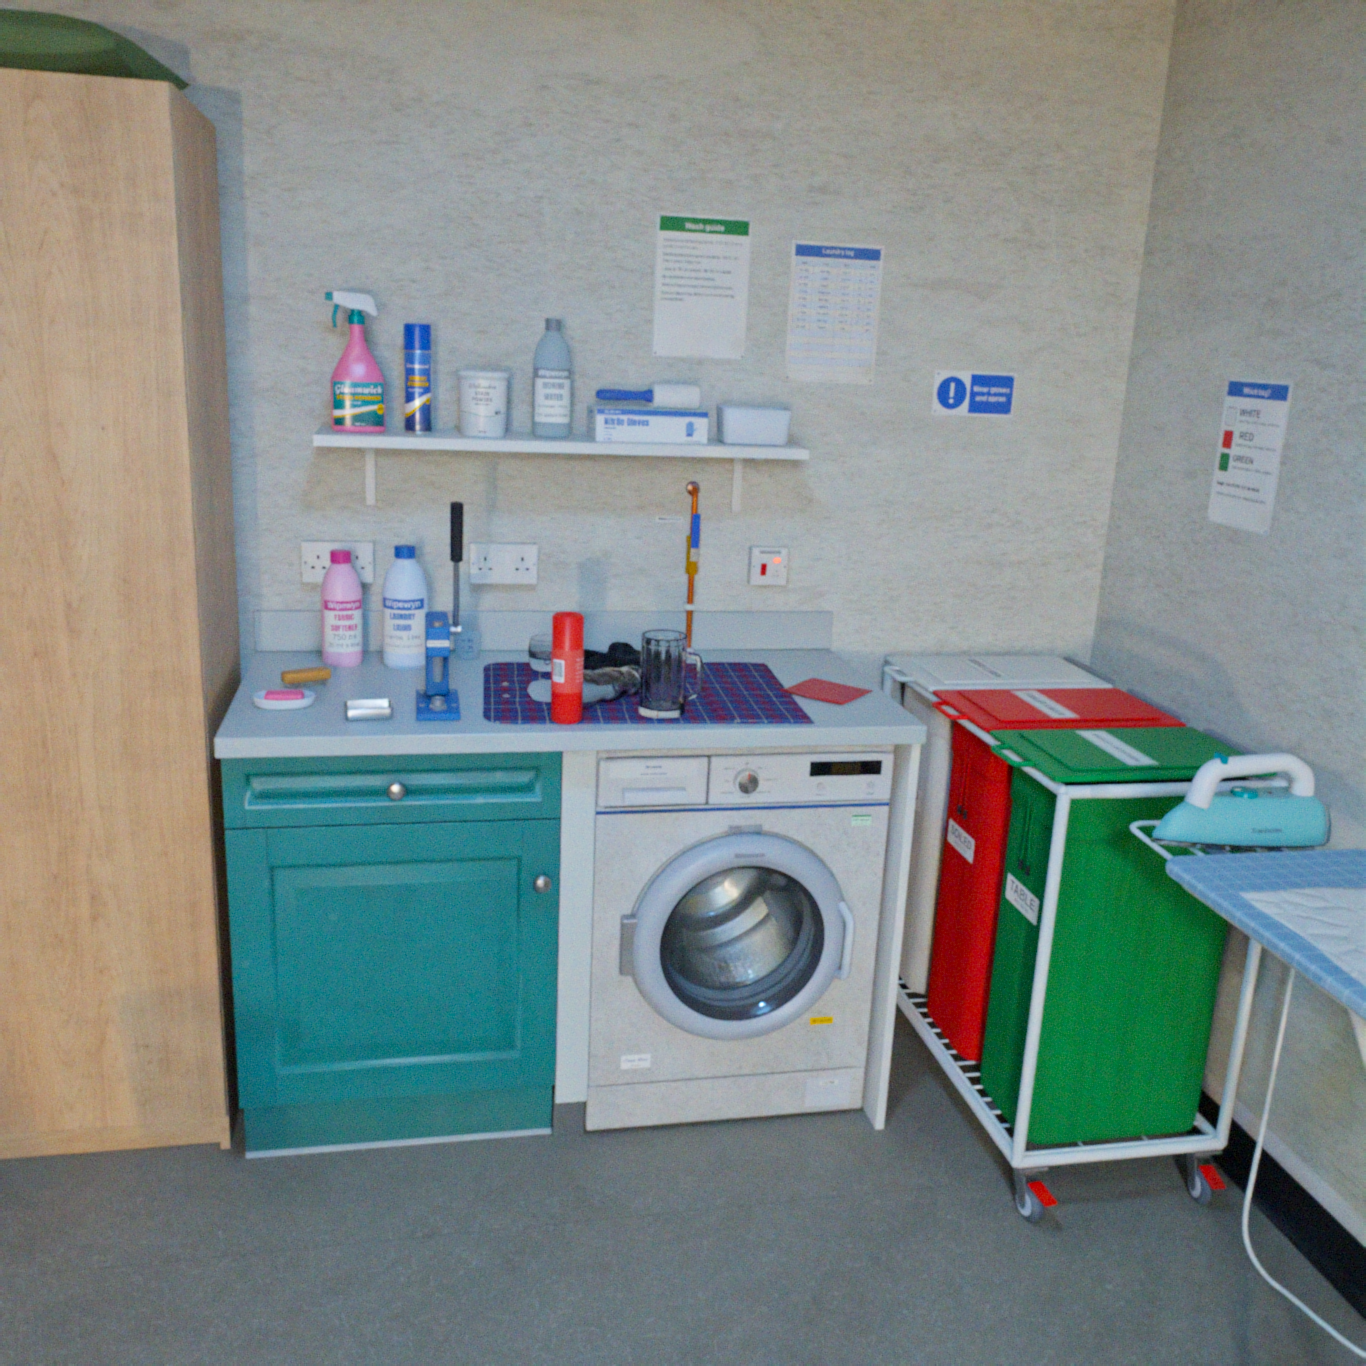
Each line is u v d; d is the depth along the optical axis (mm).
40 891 2337
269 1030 2413
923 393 2944
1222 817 1973
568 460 2822
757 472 2915
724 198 2742
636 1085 2650
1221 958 2444
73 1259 2250
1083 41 2807
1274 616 2522
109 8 2424
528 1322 2157
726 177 2731
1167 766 2315
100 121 2035
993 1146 2692
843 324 2863
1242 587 2619
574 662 2338
